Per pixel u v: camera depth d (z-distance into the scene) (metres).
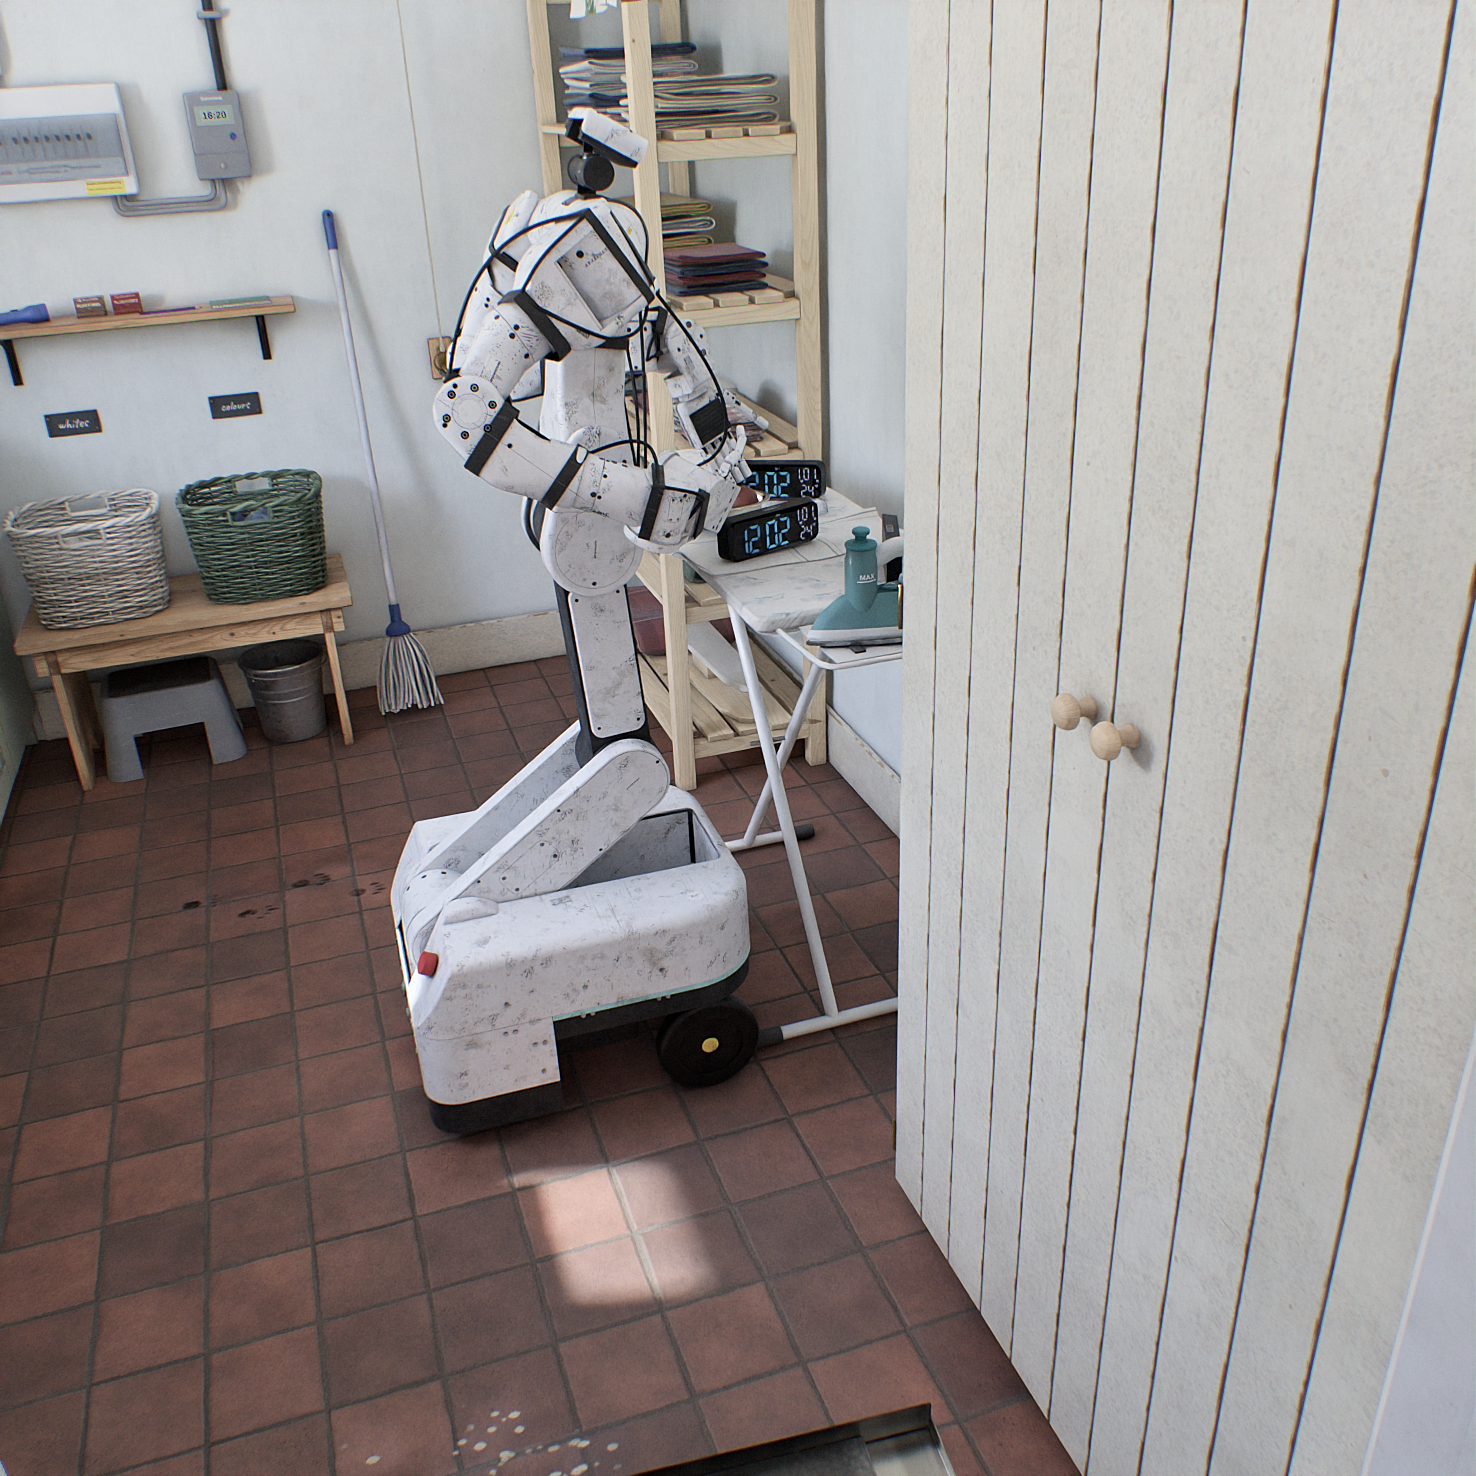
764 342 3.500
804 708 2.612
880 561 1.976
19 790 3.604
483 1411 1.863
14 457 3.565
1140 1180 1.424
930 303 1.517
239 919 3.000
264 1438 1.836
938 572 1.622
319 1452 1.815
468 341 2.330
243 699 4.011
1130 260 1.157
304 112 3.461
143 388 3.600
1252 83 0.980
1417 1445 1.016
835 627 1.995
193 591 3.671
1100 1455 1.632
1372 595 0.961
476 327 2.325
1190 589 1.162
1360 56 0.882
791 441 3.210
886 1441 1.612
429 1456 1.804
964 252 1.424
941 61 1.396
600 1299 2.028
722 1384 1.888
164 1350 1.972
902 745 1.821
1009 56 1.275
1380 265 0.899
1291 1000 1.135
